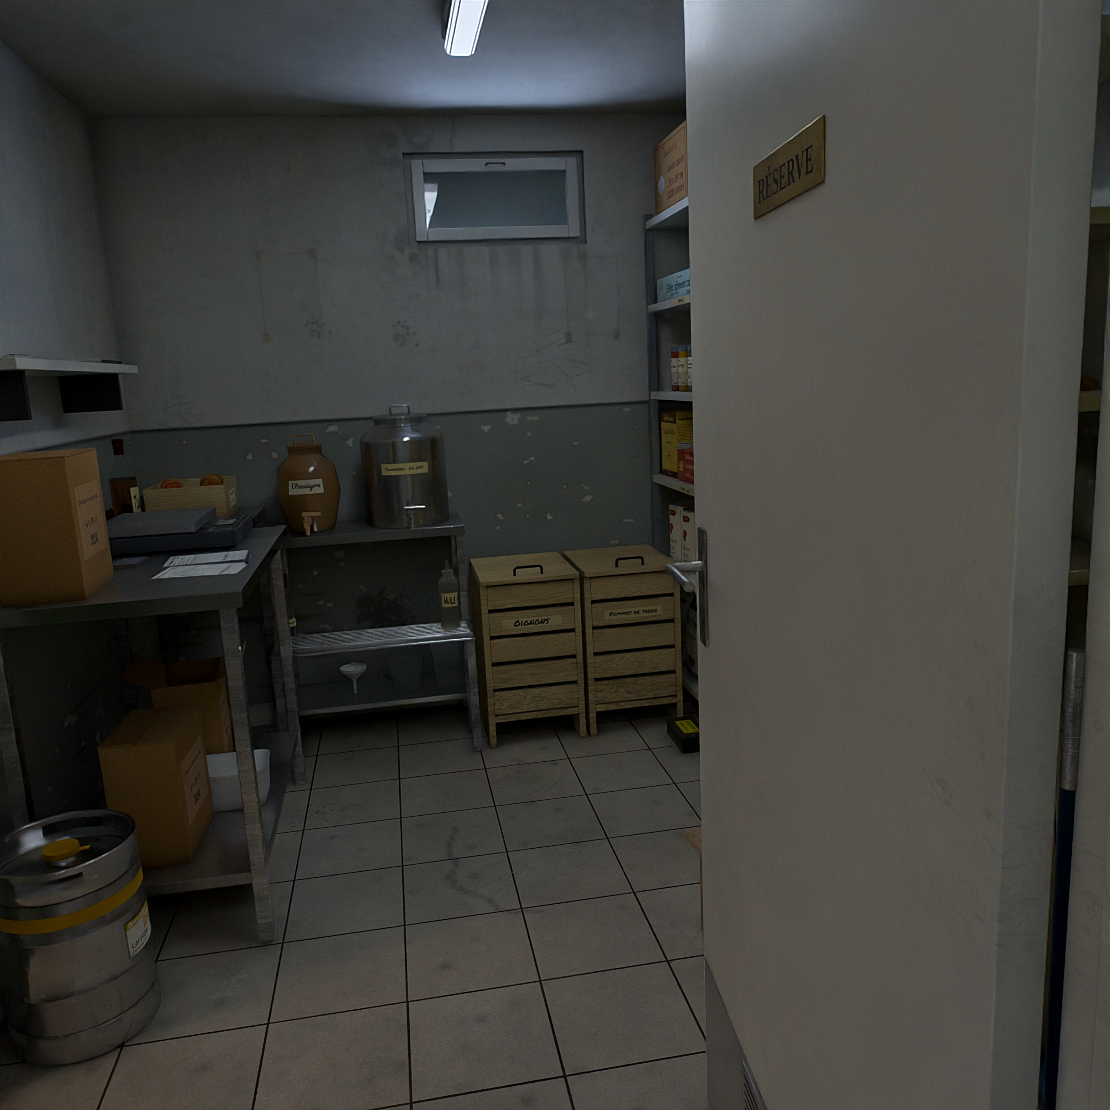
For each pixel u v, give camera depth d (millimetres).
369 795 3110
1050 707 641
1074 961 663
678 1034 1922
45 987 1887
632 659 3478
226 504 3270
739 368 1215
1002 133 599
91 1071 1904
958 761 710
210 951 2290
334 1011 2047
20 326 2532
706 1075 1807
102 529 2301
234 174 3425
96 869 1898
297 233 3499
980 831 685
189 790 2377
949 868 736
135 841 2018
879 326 796
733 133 1173
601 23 2668
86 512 2180
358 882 2572
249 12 2460
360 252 3549
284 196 3467
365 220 3531
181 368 3516
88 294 3151
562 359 3756
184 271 3456
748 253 1145
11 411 2083
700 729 1584
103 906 1918
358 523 3612
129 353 3475
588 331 3753
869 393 825
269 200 3461
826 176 888
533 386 3756
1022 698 638
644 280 3754
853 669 903
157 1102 1811
